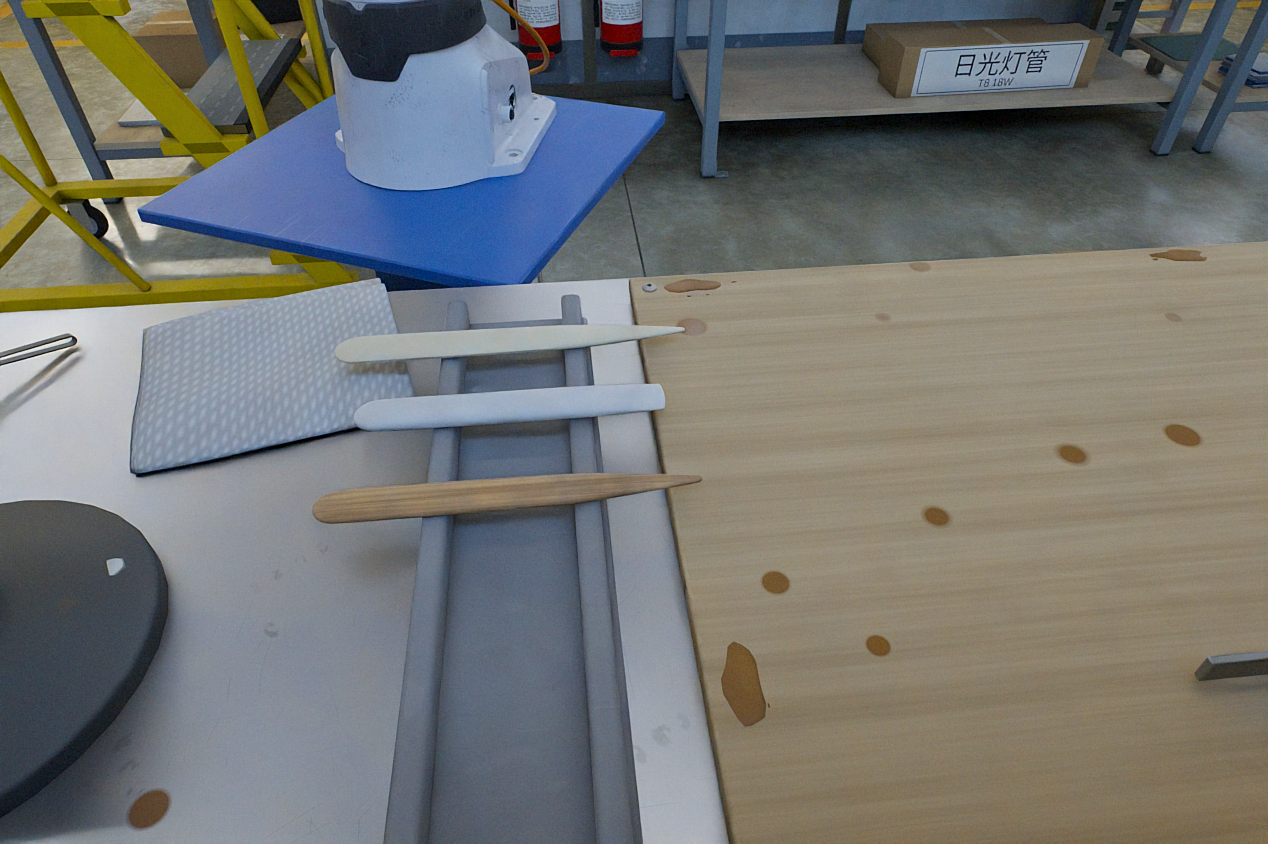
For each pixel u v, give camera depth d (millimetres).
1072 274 542
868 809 283
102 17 1401
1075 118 2860
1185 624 339
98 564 359
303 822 291
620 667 333
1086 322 501
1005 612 343
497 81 692
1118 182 2487
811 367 468
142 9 3844
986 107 2498
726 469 406
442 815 289
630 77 2988
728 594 350
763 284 533
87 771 305
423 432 444
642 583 369
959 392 451
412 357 453
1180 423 432
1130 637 334
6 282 2069
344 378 468
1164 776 291
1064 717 308
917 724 306
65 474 421
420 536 363
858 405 443
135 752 311
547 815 289
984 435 425
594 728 295
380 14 599
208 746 312
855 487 397
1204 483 399
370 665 338
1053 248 2193
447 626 347
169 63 2535
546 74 2950
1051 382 457
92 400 465
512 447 430
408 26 607
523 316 527
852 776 291
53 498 408
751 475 403
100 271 2109
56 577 350
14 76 3174
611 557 376
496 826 286
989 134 2759
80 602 342
